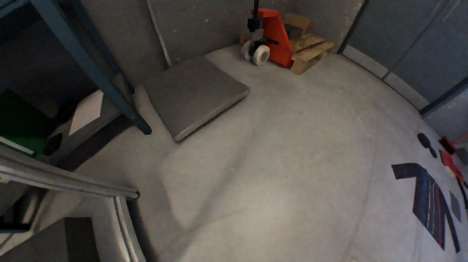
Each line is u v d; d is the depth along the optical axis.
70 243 0.153
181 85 0.705
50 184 0.138
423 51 0.620
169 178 0.505
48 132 0.368
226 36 1.137
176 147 0.589
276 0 1.149
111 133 0.611
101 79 0.302
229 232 0.403
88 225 0.234
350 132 0.676
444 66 0.494
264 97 0.803
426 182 0.440
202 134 0.635
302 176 0.528
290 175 0.532
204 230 0.402
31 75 0.273
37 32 0.214
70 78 0.458
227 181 0.513
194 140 0.615
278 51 0.939
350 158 0.575
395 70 0.974
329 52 1.377
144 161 0.537
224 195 0.481
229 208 0.453
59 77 0.403
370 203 0.433
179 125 0.547
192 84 0.710
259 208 0.455
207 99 0.641
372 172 0.523
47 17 0.106
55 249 0.124
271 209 0.453
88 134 0.387
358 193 0.467
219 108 0.618
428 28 0.478
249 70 0.978
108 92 0.345
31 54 0.235
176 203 0.450
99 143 0.568
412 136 0.681
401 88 1.002
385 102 0.916
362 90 0.976
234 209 0.452
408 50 0.749
